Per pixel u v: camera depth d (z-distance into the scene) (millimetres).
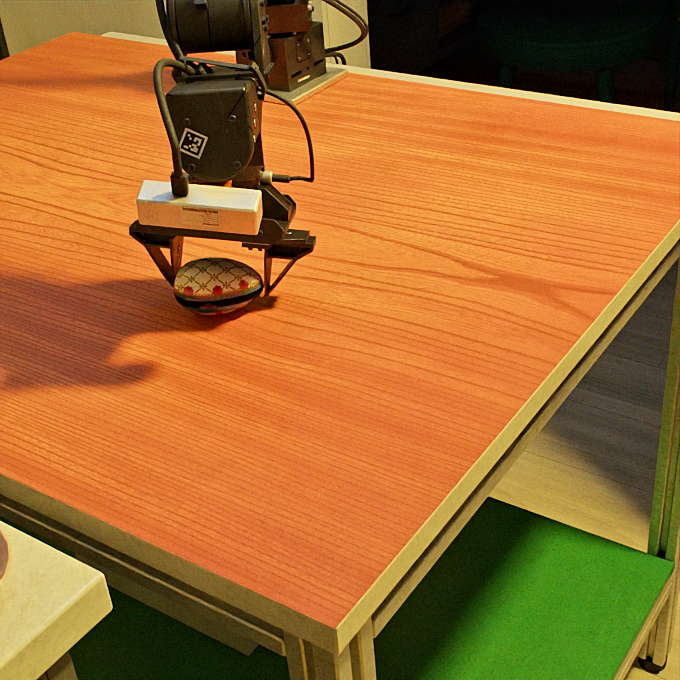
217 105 779
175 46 821
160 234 909
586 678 1307
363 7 2080
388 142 1215
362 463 734
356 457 740
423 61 3183
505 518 1557
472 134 1216
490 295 911
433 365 828
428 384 807
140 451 764
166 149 1246
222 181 800
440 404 785
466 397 790
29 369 866
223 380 832
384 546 664
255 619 687
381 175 1139
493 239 997
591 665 1323
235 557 665
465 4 3420
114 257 1023
